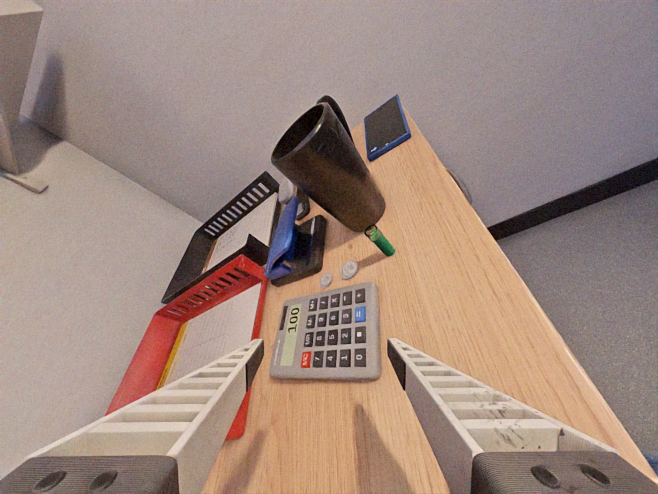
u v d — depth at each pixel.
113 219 0.583
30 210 0.471
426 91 0.511
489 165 0.656
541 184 0.712
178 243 0.695
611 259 0.677
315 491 0.198
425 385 0.085
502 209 0.786
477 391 0.081
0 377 0.367
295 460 0.222
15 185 0.469
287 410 0.256
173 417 0.072
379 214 0.308
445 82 0.499
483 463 0.054
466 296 0.201
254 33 0.431
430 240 0.251
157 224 0.667
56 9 0.401
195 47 0.444
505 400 0.077
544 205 0.770
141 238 0.617
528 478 0.051
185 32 0.427
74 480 0.050
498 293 0.187
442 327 0.200
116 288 0.530
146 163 0.622
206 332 0.458
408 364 0.101
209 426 0.071
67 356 0.430
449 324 0.198
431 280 0.228
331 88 0.501
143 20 0.414
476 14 0.420
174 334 0.556
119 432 0.064
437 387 0.088
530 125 0.574
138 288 0.565
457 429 0.064
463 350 0.182
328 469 0.200
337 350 0.238
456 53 0.462
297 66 0.470
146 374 0.484
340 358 0.228
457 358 0.182
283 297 0.366
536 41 0.451
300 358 0.260
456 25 0.430
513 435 0.065
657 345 0.554
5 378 0.370
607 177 0.699
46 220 0.484
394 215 0.304
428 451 0.165
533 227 0.846
